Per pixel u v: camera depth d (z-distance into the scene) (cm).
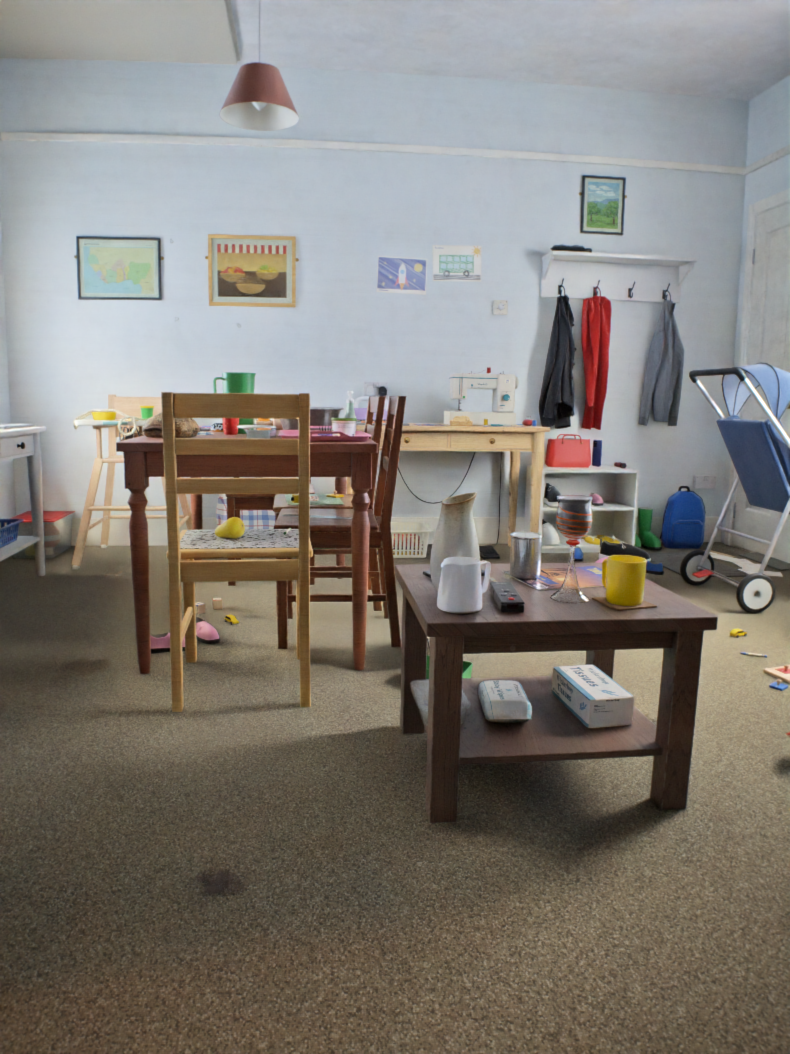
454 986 112.9
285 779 176.4
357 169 432.2
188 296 434.2
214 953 119.0
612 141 444.2
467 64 412.7
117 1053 99.1
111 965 115.5
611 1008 108.4
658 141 446.9
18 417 435.2
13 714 208.6
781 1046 100.6
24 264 421.8
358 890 136.0
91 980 112.2
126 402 422.8
